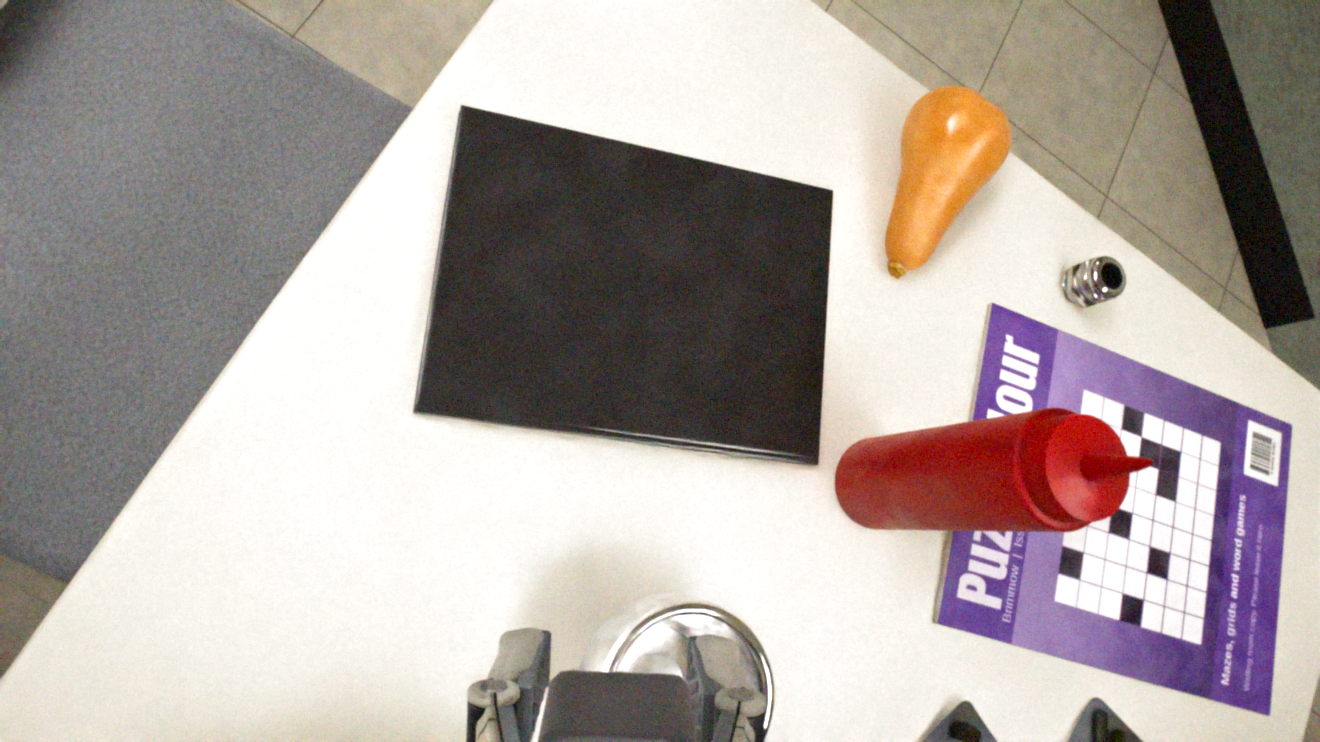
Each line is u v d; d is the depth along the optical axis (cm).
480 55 52.6
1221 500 63.9
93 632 41.6
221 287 70.2
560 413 49.4
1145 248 166.2
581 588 49.1
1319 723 160.0
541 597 48.3
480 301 49.0
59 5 69.9
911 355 58.3
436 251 49.8
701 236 53.9
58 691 40.7
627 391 50.8
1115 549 60.2
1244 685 61.7
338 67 76.7
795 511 53.9
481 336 48.7
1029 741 56.2
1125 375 63.0
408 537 46.7
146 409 67.0
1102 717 57.4
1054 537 58.8
